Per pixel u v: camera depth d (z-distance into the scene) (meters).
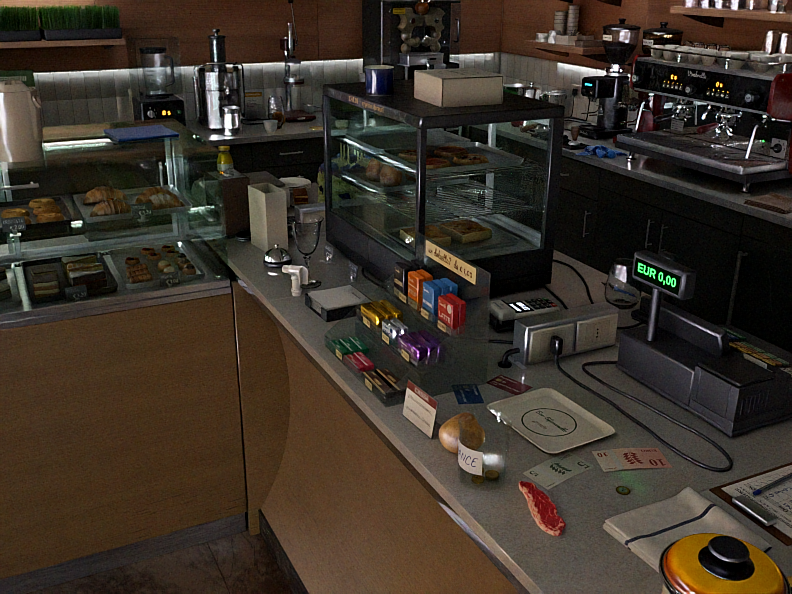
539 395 1.737
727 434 1.594
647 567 1.253
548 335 1.863
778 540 1.314
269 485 2.848
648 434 1.607
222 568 2.728
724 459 1.528
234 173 2.734
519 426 1.622
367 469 2.222
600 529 1.336
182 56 4.586
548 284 2.355
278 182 3.012
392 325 1.819
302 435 2.690
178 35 4.540
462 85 2.096
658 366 1.737
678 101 3.582
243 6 4.643
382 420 1.647
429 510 1.868
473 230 2.308
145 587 2.642
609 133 4.317
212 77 4.305
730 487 1.439
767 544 1.283
